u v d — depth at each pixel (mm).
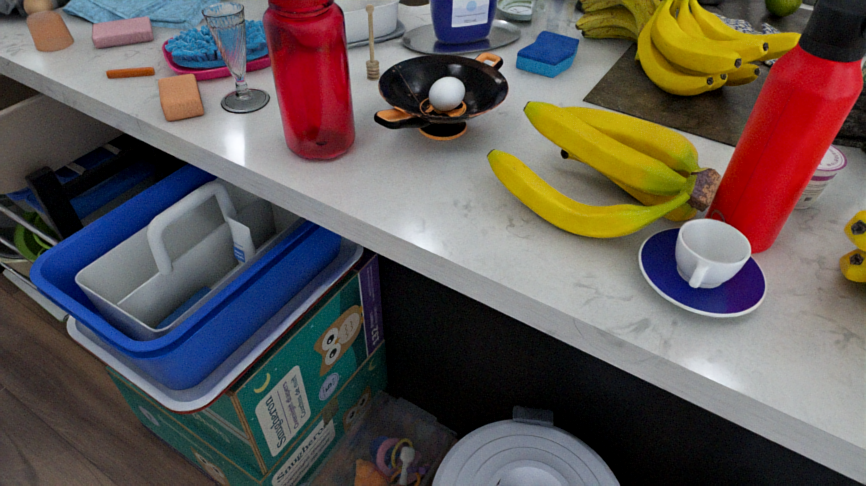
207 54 854
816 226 633
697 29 811
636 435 1026
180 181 1024
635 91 842
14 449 1384
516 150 731
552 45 897
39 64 884
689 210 575
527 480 950
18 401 1479
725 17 1033
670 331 523
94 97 813
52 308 1684
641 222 565
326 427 1225
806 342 516
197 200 886
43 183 1025
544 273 574
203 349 847
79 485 1324
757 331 524
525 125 775
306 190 665
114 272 930
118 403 1481
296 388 1053
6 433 1414
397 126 658
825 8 451
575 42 906
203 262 958
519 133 760
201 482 1335
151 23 989
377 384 1381
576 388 1041
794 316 538
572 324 541
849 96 472
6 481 1327
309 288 1038
